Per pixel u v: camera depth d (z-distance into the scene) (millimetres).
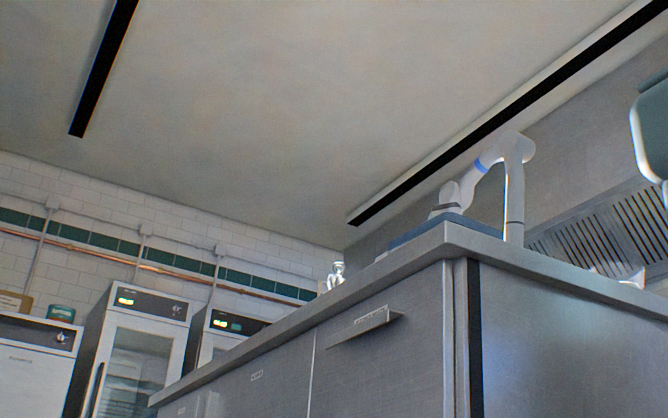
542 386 1059
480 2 3009
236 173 4510
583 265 4338
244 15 3193
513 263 1102
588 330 1166
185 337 3785
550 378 1075
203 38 3356
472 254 1077
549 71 3308
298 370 1452
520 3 2995
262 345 1614
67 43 3458
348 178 4462
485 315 1058
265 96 3741
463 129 3856
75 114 3899
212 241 4969
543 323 1116
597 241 4206
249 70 3551
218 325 3911
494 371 1022
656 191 3815
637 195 3909
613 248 4155
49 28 3366
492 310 1070
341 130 3979
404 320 1137
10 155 4470
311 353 1419
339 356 1305
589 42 3104
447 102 3668
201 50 3437
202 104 3849
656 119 1141
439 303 1062
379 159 4228
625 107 3188
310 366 1405
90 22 3307
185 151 4310
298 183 4568
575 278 1165
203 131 4093
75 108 3971
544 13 3037
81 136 4105
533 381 1054
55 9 3242
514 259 1107
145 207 4810
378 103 3722
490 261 1095
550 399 1057
